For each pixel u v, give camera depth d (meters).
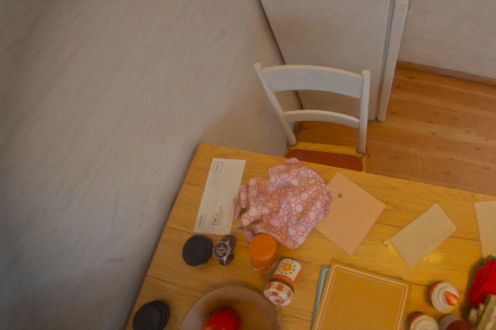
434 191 0.589
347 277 0.512
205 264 0.523
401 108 1.534
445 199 0.583
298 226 0.539
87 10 0.329
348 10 0.751
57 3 0.293
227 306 0.484
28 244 0.308
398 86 1.596
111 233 0.433
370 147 1.436
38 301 0.326
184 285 0.506
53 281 0.344
